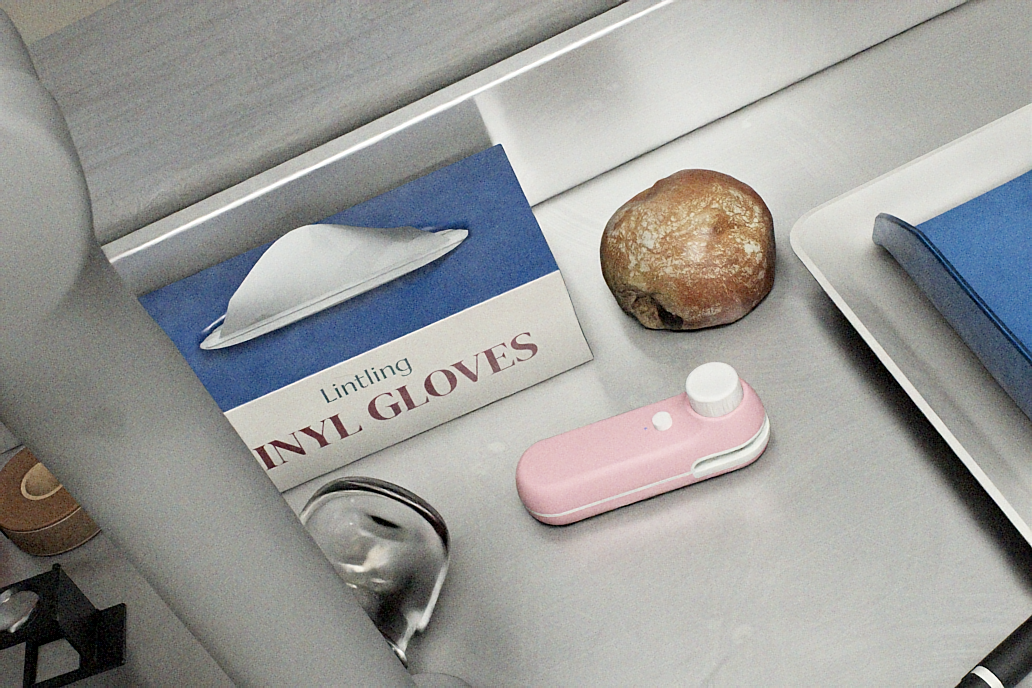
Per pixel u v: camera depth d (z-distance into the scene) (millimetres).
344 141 967
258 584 463
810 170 974
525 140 994
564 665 791
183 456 428
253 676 490
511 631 814
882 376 851
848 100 1006
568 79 976
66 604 867
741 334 902
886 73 1012
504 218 913
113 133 937
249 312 915
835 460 824
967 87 980
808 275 916
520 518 861
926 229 901
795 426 846
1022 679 716
